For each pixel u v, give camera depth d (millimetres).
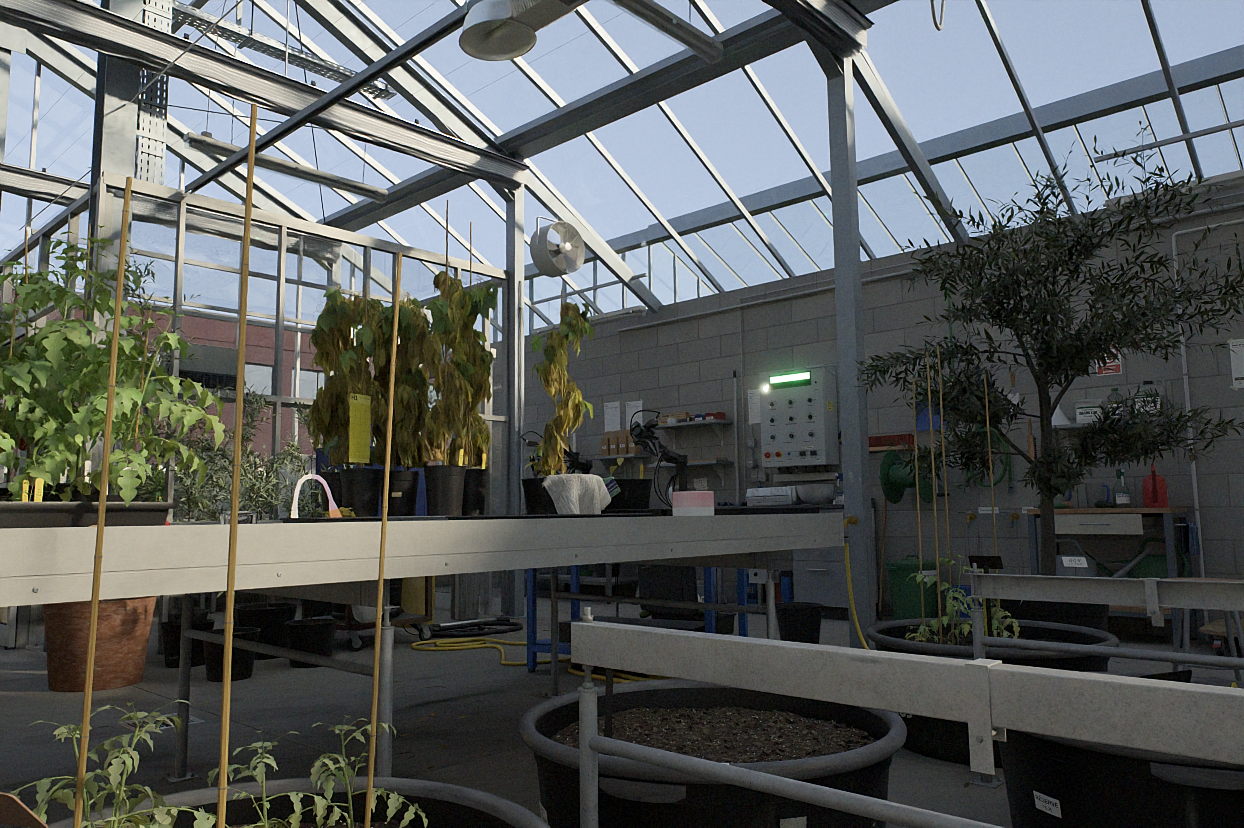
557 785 1703
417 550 2001
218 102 7831
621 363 8844
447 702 3838
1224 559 5310
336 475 3429
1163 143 5345
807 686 1239
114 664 4242
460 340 3506
